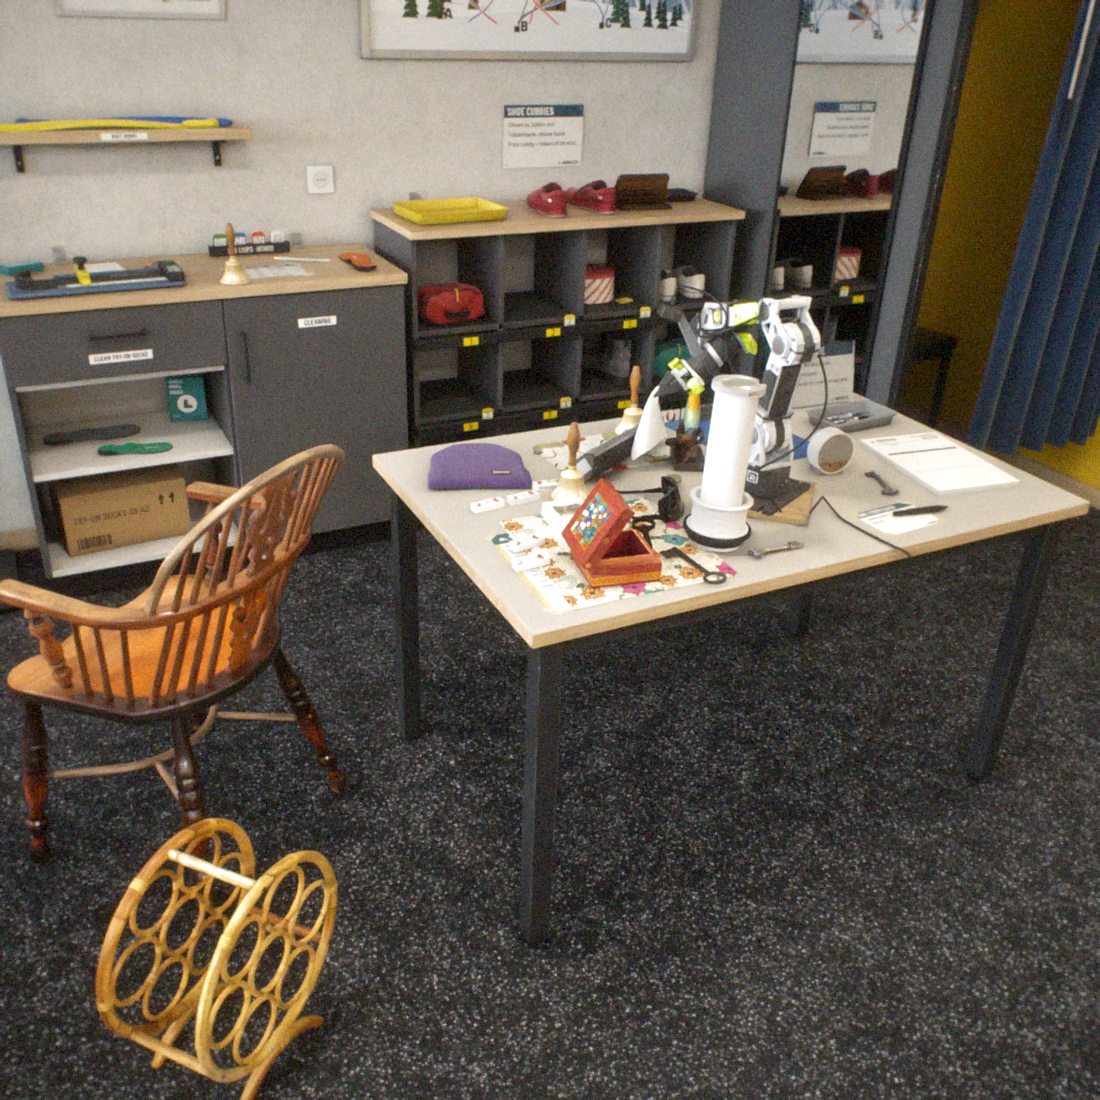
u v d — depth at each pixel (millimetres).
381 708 2750
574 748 2632
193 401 3324
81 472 2997
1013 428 3746
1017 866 2322
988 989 2028
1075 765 2640
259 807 2405
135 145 3099
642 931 2125
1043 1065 1886
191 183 3210
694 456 2288
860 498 2218
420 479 2227
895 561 2095
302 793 2452
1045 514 2188
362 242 3519
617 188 3601
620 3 3556
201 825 1776
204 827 1780
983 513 2173
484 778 2520
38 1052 1841
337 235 3473
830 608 3282
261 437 3166
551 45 3512
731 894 2221
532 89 3558
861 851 2347
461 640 3050
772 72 3546
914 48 2984
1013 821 2450
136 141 2969
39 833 2187
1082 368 3729
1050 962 2091
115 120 2956
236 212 3302
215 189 3247
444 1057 1860
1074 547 3714
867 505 2188
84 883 2187
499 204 3613
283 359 3096
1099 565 3599
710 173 3944
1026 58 3950
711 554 1967
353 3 3200
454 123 3489
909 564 2118
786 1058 1881
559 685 1816
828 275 3456
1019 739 2726
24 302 2731
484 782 2508
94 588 3195
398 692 2595
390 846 2311
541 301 3709
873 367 3371
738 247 3874
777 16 3477
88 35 2933
